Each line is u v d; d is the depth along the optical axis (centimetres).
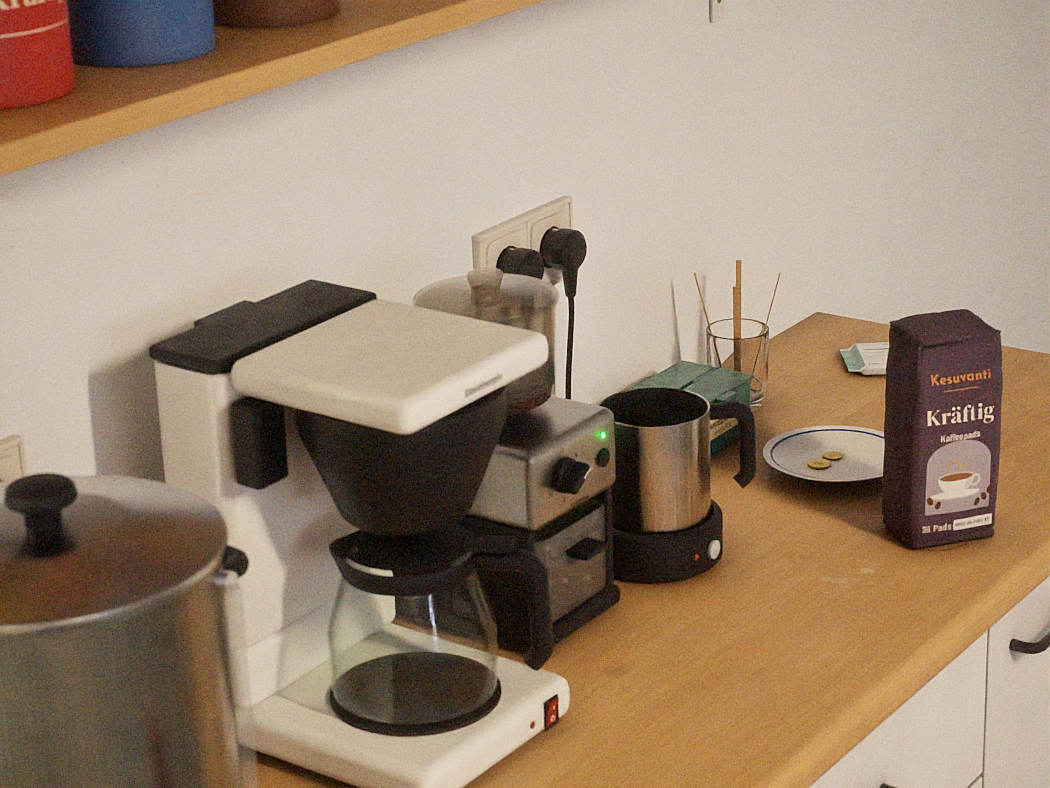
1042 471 232.9
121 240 183.5
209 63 160.9
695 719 189.0
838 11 270.8
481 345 175.5
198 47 162.6
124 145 181.9
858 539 219.6
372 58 204.4
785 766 181.9
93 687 134.5
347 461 171.6
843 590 209.8
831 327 274.2
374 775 177.4
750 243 263.9
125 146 182.1
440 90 213.0
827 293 281.1
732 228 260.0
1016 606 217.8
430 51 210.8
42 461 180.9
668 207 248.4
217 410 175.5
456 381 169.6
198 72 158.6
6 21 148.9
